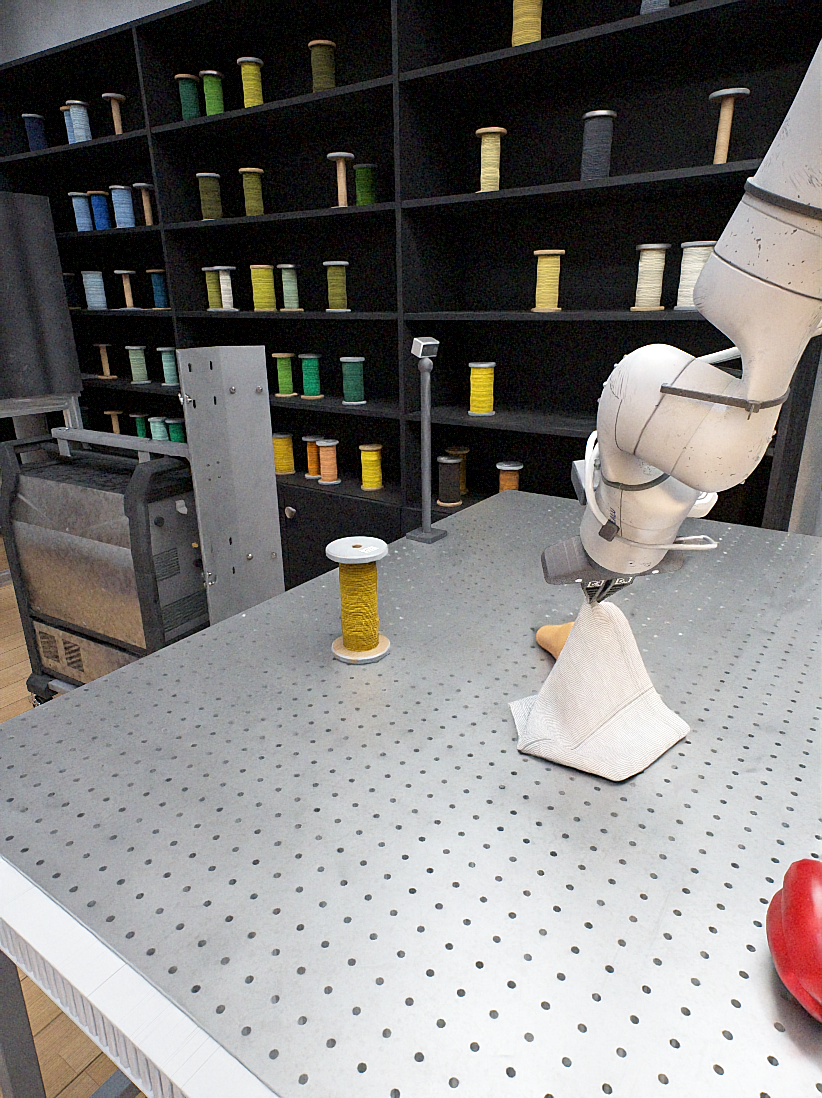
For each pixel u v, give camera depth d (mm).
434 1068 437
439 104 1994
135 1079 477
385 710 803
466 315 1913
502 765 707
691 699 819
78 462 2146
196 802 663
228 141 2511
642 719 751
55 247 2711
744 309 379
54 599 2052
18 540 2058
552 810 646
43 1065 1243
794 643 947
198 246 2620
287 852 602
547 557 646
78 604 1993
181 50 2441
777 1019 466
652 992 482
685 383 420
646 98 1834
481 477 2435
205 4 2126
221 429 1769
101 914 548
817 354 1726
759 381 390
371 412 2195
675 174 1536
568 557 633
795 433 1673
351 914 542
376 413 2185
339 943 518
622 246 1963
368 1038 454
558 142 1985
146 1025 469
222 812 650
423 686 852
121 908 552
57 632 2098
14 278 2617
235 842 614
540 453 2280
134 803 664
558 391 2186
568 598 1094
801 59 1641
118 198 2677
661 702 770
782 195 354
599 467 510
